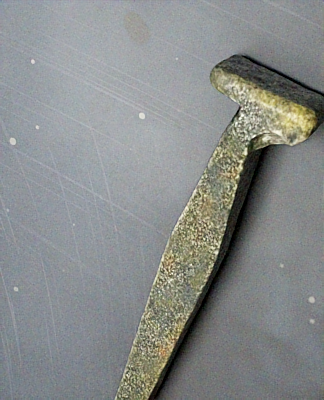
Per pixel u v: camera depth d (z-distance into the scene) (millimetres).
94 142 272
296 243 255
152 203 271
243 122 228
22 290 301
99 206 279
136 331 287
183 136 260
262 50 242
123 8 255
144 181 269
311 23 234
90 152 274
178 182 265
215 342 276
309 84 239
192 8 246
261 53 242
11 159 287
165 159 264
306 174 248
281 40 239
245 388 277
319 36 234
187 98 255
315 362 264
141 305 283
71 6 261
